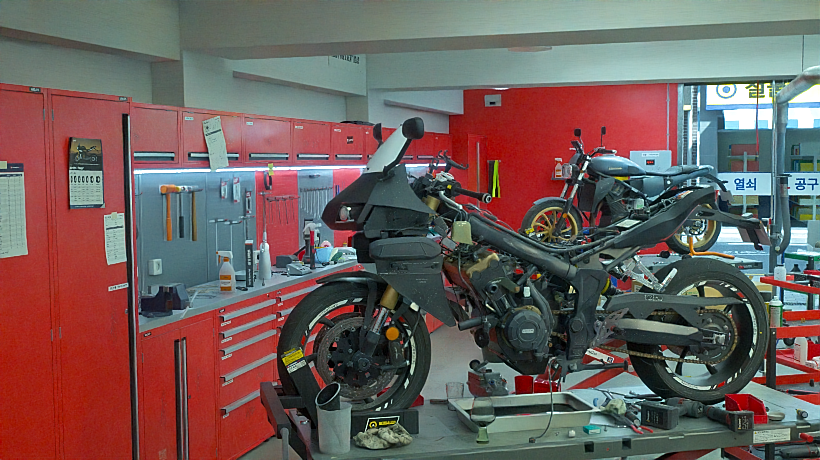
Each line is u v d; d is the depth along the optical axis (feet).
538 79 26.292
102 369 13.920
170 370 15.748
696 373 25.436
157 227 18.107
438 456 11.166
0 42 14.097
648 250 37.514
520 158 38.719
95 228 13.725
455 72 26.945
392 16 16.557
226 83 19.387
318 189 25.476
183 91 17.807
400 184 11.502
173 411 15.852
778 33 16.276
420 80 27.252
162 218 18.277
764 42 24.575
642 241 12.415
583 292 12.189
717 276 12.875
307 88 24.761
